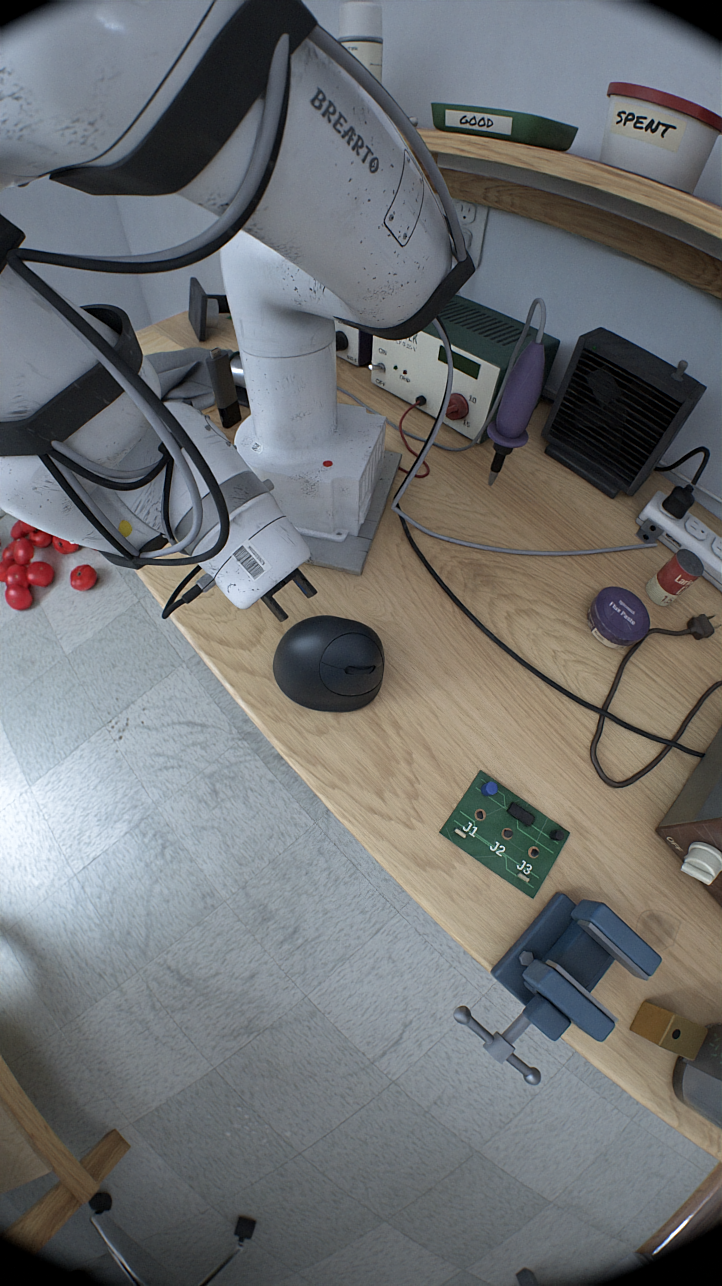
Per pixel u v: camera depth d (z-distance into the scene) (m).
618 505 0.465
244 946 0.882
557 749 0.330
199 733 1.135
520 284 0.484
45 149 0.065
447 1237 0.489
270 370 0.293
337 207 0.117
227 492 0.271
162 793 1.054
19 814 1.002
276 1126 0.665
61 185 0.850
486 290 0.527
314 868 0.975
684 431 0.451
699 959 0.240
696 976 0.234
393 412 0.539
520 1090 0.697
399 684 0.358
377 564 0.417
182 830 1.011
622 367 0.365
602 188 0.211
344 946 0.887
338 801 0.313
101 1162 0.502
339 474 0.359
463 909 0.274
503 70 0.267
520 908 0.273
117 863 0.961
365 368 0.597
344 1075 0.735
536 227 0.409
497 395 0.441
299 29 0.052
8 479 0.184
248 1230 0.480
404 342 0.475
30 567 1.310
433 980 0.845
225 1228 0.499
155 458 0.261
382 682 0.359
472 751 0.331
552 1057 0.733
